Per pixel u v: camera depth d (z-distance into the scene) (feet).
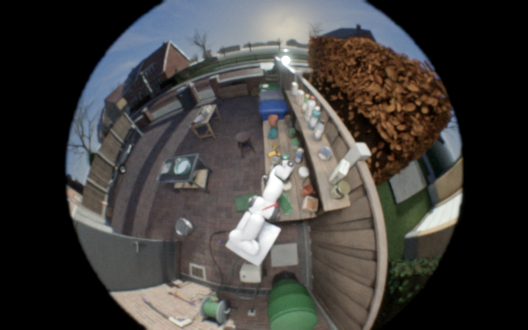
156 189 7.325
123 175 8.826
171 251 4.221
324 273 2.641
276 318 1.249
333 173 2.106
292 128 5.106
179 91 11.104
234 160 8.075
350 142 1.964
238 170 7.640
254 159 7.985
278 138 5.300
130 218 5.812
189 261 4.692
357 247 1.538
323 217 3.411
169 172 5.475
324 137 2.846
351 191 2.086
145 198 6.918
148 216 6.083
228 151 8.554
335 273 2.027
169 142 10.224
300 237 5.320
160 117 14.448
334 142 2.686
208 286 3.926
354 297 0.935
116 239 1.267
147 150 10.328
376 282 0.639
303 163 4.530
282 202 3.780
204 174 6.927
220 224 5.941
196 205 6.559
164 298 1.456
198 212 6.323
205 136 8.974
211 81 11.713
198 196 6.868
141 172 8.538
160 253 3.399
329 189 2.134
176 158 5.955
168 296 1.748
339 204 1.956
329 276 2.275
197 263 4.677
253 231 2.051
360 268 1.220
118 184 8.117
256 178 7.252
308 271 4.264
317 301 2.352
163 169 5.522
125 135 11.583
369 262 1.061
